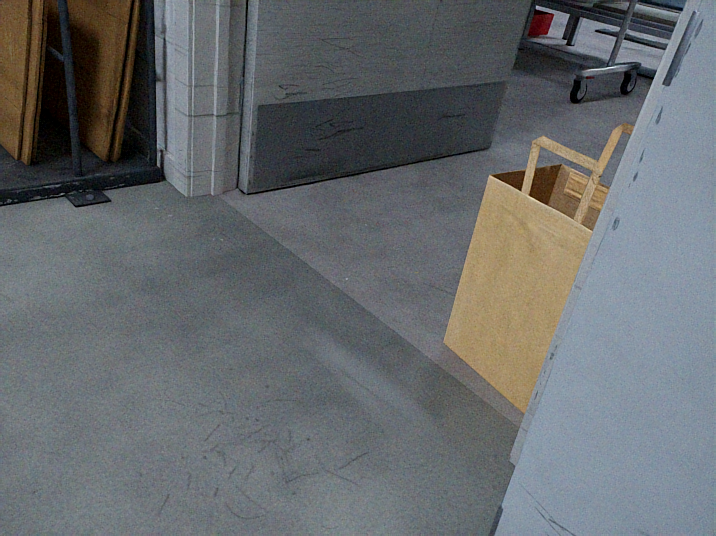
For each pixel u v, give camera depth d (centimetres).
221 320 122.6
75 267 130.6
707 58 46.4
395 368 118.0
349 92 175.9
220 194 168.2
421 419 107.8
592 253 83.8
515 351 111.8
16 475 88.4
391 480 96.1
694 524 55.5
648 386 55.3
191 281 132.2
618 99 320.3
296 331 123.0
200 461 94.0
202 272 135.6
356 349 121.0
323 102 171.4
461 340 122.5
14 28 150.8
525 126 261.0
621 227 53.6
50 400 100.0
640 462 57.6
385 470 97.5
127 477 90.1
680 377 53.1
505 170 215.0
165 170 169.5
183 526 85.0
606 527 62.0
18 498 85.6
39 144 167.5
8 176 150.4
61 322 115.7
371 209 174.3
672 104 48.7
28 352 108.2
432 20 183.5
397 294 139.6
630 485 58.9
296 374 112.6
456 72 200.5
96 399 101.4
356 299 135.5
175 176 165.5
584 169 226.7
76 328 114.9
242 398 105.8
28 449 92.0
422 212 177.5
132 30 153.5
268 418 102.9
